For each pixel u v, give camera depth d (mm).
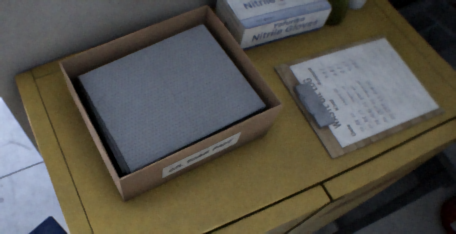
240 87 595
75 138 646
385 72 702
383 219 1756
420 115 666
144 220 589
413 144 651
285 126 657
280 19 670
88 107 632
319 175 621
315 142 645
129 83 598
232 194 607
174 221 589
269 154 636
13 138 1916
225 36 628
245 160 631
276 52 721
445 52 1016
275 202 610
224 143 583
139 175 529
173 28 649
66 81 626
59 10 619
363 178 624
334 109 665
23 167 1853
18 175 1836
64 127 654
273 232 657
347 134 646
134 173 516
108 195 605
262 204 601
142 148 553
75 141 644
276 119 662
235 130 558
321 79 691
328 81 689
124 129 565
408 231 1732
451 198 1751
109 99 586
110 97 587
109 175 619
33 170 1847
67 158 631
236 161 630
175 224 587
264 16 671
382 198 1585
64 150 637
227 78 602
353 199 808
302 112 666
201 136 561
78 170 622
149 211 595
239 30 681
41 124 656
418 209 1775
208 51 623
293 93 679
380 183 765
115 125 568
